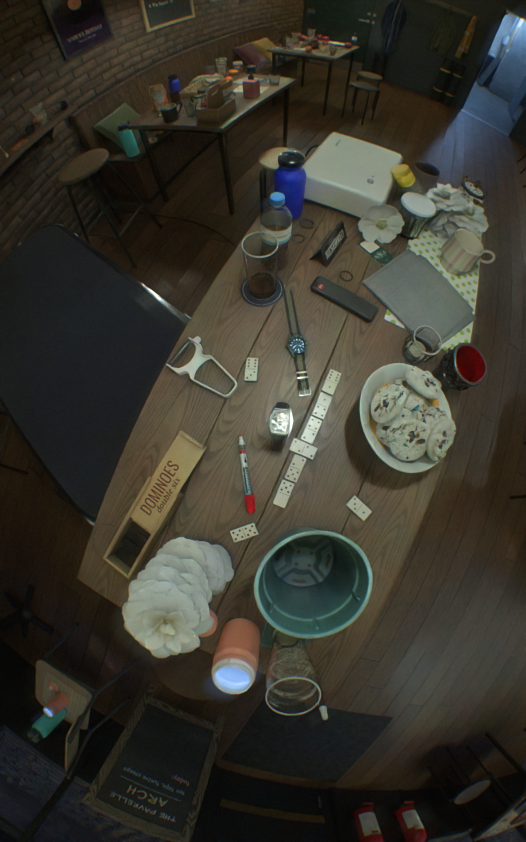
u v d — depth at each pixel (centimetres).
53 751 74.4
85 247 78.8
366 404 50.2
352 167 57.5
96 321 73.8
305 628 37.7
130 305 74.4
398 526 53.7
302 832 70.2
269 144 199.4
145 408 57.4
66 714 86.4
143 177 158.9
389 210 55.0
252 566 52.6
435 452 44.8
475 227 54.5
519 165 214.3
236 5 101.3
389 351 59.3
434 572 144.6
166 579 33.9
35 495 151.2
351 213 63.1
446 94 216.8
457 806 78.7
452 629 137.9
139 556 48.4
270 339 59.6
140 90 124.7
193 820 53.2
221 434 56.6
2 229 115.5
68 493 66.3
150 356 71.9
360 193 56.4
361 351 59.3
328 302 61.1
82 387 70.7
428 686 130.9
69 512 149.8
